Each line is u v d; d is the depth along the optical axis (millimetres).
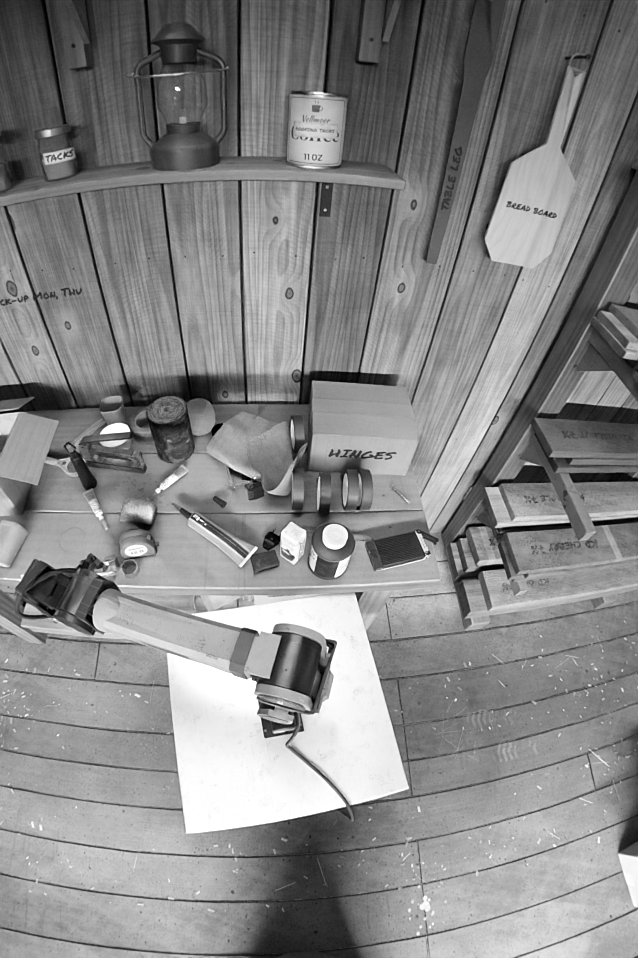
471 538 1620
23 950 755
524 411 1228
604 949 775
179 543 908
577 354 969
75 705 1344
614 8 404
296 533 821
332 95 513
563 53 487
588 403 1269
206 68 543
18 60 470
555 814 1121
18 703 1311
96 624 441
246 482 1002
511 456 1320
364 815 1168
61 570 493
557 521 1337
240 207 793
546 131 616
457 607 1693
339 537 797
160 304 948
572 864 991
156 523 937
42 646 1474
